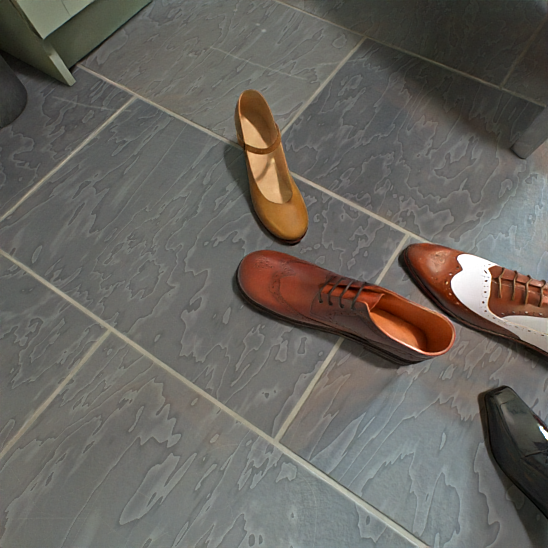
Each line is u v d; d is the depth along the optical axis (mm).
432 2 752
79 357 496
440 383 476
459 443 449
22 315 520
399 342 392
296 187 542
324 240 556
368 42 713
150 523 424
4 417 469
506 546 410
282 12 750
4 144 634
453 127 632
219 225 568
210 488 436
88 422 465
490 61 688
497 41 707
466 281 470
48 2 560
